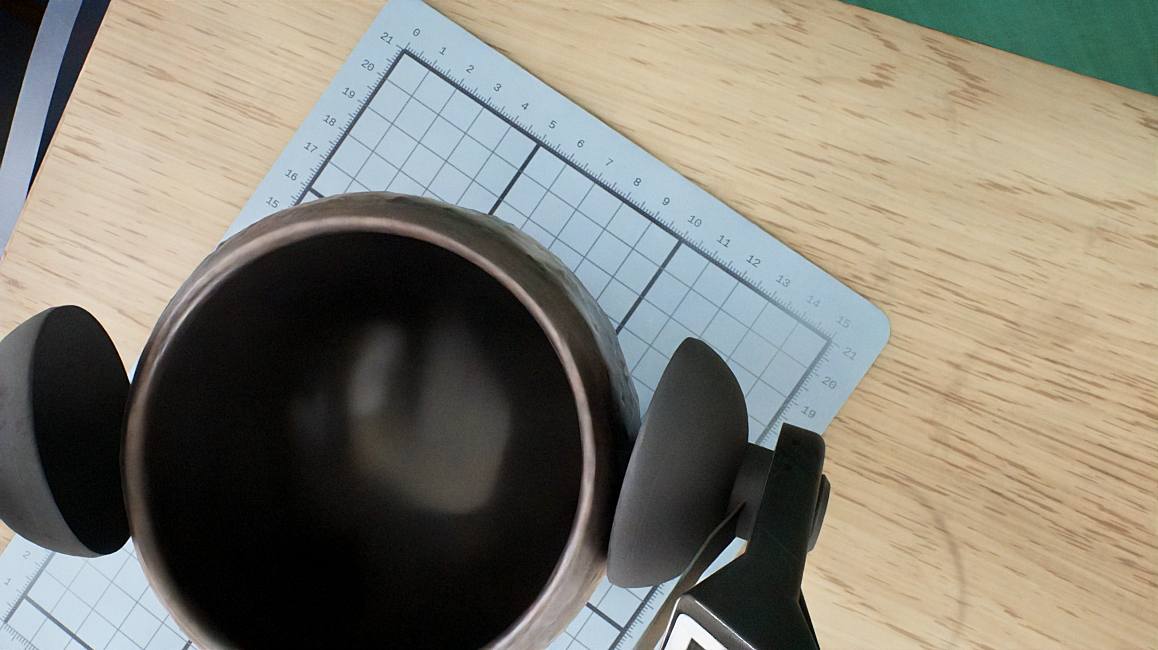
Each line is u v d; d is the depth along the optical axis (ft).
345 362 0.514
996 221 0.580
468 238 0.320
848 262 0.588
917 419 0.579
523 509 0.500
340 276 0.461
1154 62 0.530
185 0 0.645
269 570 0.416
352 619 0.417
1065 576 0.565
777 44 0.601
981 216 0.581
